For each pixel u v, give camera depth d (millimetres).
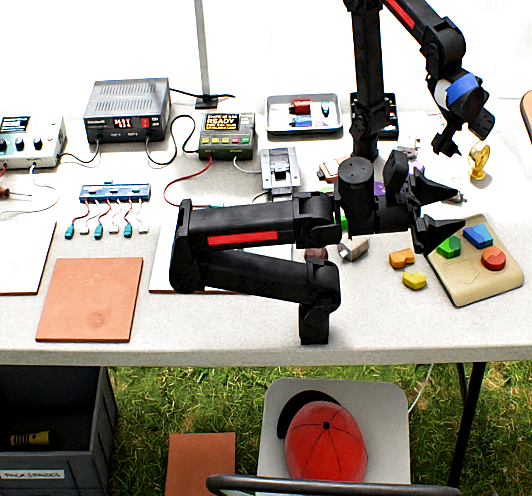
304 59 1991
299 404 1664
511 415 2183
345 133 1862
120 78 2034
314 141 1845
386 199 1252
